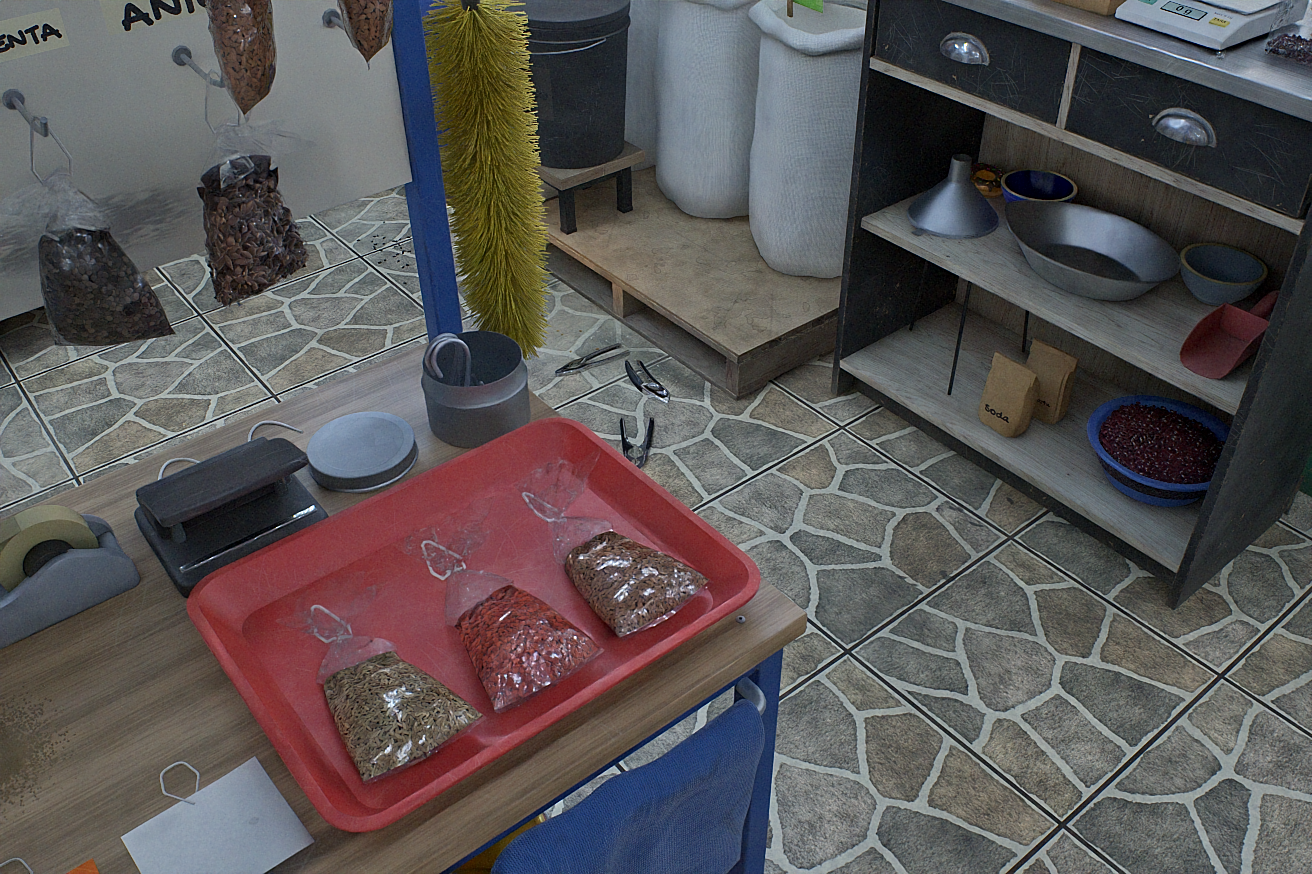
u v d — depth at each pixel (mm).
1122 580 2126
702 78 2733
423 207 938
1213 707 1892
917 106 2265
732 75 2722
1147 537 2073
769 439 2466
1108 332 1991
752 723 764
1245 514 2063
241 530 831
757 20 2459
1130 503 2146
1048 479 2203
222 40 534
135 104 759
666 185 2979
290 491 864
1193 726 1863
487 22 884
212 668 751
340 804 647
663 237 2911
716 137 2810
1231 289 1990
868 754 1832
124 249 802
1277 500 2167
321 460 895
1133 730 1859
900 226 2297
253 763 688
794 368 2672
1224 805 1744
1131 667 1963
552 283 2982
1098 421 2208
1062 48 1787
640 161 2927
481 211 968
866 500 2309
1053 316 2044
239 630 772
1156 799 1756
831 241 2663
